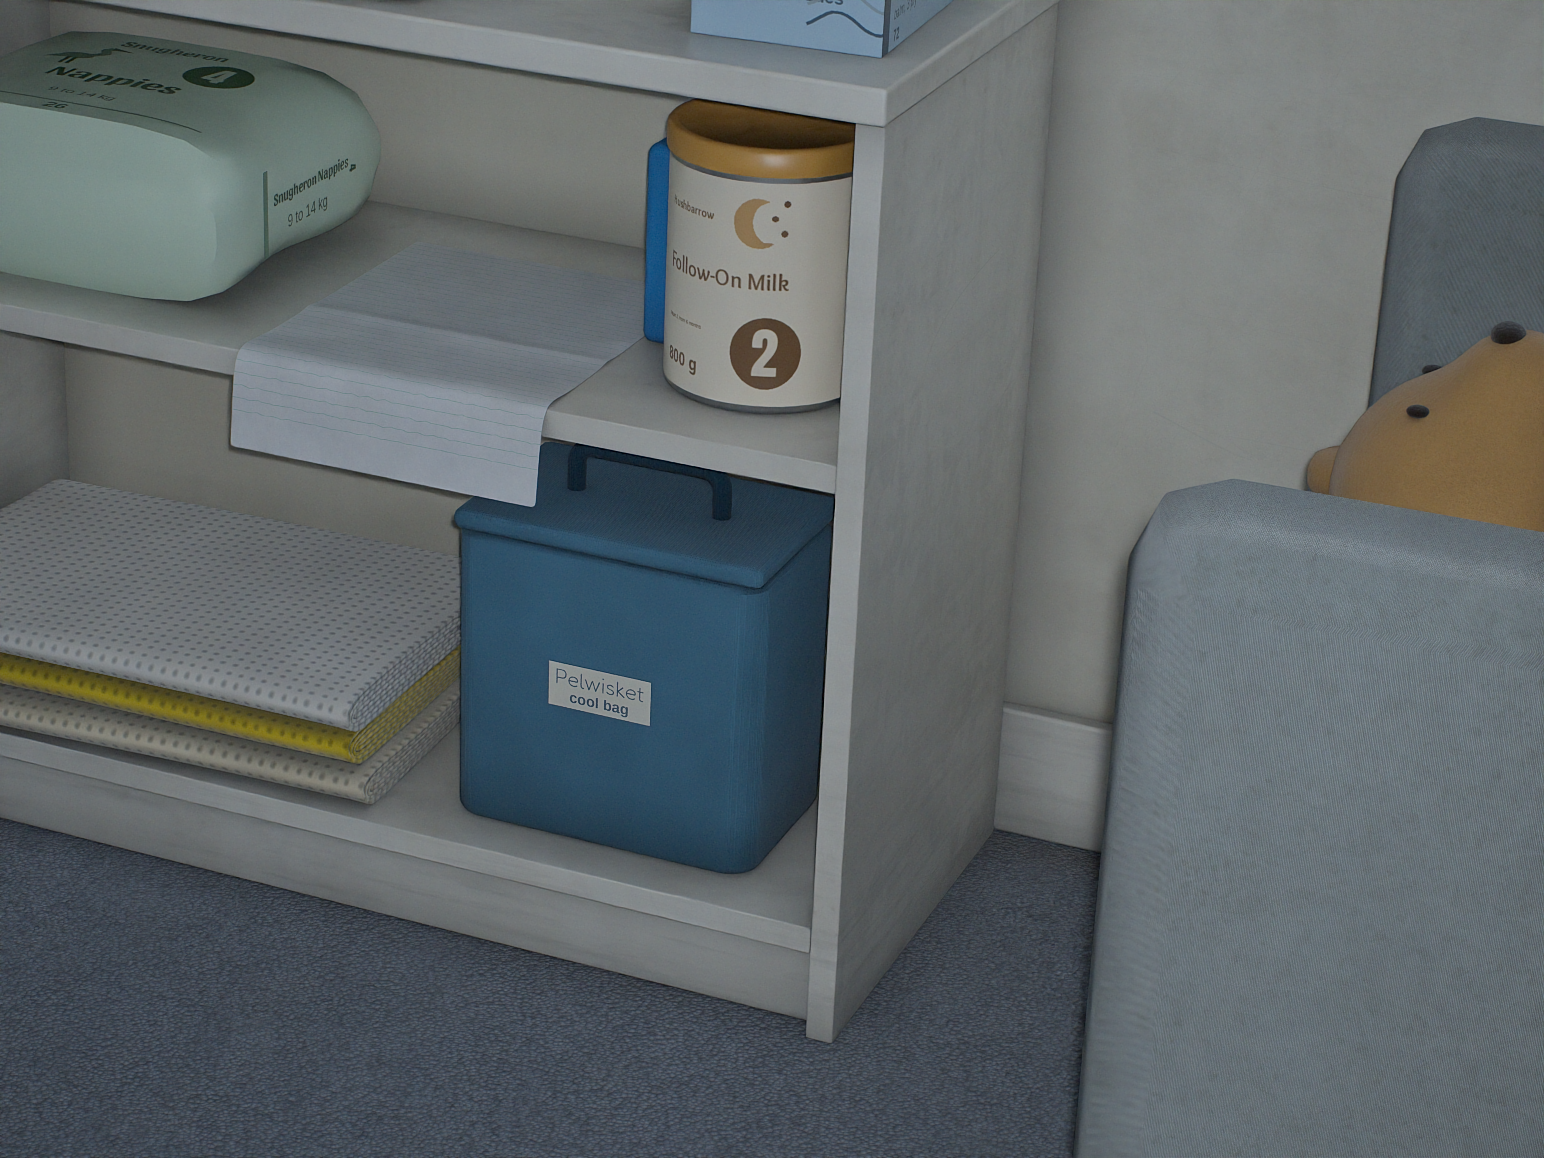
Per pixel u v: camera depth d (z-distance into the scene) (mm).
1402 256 1966
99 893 2292
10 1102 2061
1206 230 2219
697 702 2147
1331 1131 1494
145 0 2044
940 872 2317
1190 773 1453
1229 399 2255
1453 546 1405
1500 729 1397
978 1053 2158
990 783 2392
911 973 2243
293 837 2284
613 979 2220
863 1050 2155
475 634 2193
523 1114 2073
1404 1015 1461
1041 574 2355
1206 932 1479
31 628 2301
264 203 2196
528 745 2208
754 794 2169
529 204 2373
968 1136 2072
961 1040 2171
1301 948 1466
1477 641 1389
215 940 2243
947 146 2029
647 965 2212
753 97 1917
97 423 2582
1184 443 2279
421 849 2227
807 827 2254
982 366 2181
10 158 2194
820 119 2076
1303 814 1442
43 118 2191
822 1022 2157
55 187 2189
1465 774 1410
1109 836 1505
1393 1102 1478
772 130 2051
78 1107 2059
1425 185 1945
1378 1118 1484
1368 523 1419
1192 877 1471
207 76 2275
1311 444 2245
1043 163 2221
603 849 2215
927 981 2235
